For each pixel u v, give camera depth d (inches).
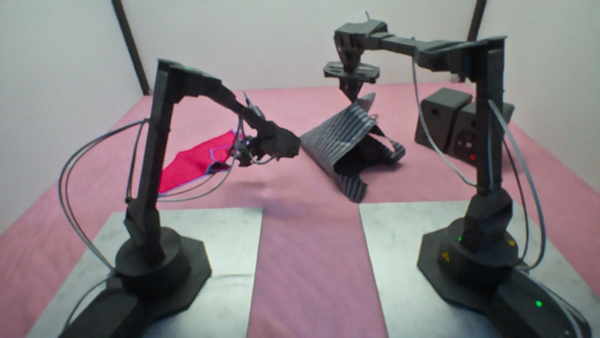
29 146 35.02
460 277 23.68
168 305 23.71
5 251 29.73
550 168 36.64
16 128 33.53
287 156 31.04
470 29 54.17
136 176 38.74
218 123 49.55
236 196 34.84
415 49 22.44
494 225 22.07
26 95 34.88
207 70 58.50
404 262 26.39
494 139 20.51
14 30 33.76
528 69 42.29
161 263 23.37
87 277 26.50
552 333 19.26
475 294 23.42
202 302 24.17
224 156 41.08
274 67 58.20
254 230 30.05
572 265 25.96
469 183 22.51
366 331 22.24
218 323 22.77
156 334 22.32
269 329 22.63
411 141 42.77
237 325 22.59
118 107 51.94
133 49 55.19
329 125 37.04
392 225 29.85
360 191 33.01
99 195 36.00
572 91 35.57
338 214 31.88
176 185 36.80
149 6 52.40
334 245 28.64
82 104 43.56
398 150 36.80
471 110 35.68
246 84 60.04
